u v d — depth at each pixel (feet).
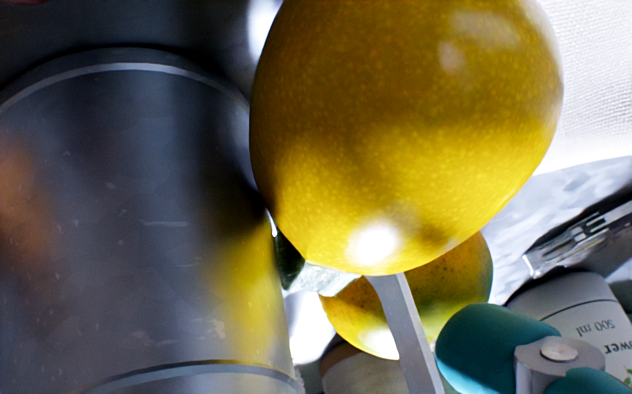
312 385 1.607
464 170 0.530
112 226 0.569
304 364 1.489
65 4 0.631
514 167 0.551
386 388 1.350
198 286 0.559
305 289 0.734
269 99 0.576
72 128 0.619
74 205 0.581
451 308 0.936
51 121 0.628
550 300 1.413
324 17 0.530
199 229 0.591
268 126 0.583
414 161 0.522
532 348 0.427
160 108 0.645
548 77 0.543
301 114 0.545
